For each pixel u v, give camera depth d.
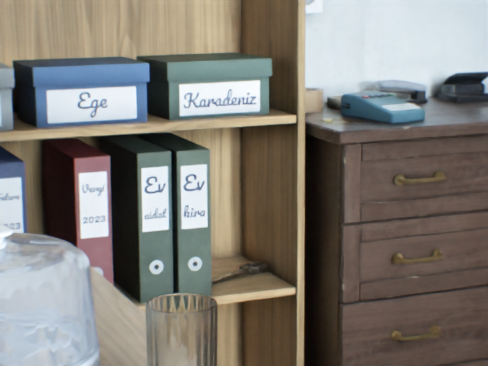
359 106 2.527
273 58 2.547
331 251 2.463
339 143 2.349
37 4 2.505
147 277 2.407
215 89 2.408
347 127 2.401
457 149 2.485
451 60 2.962
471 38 2.974
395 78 2.906
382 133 2.381
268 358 2.706
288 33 2.465
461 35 2.961
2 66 2.271
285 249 2.567
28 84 2.289
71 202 2.344
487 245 2.569
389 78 2.899
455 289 2.554
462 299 2.559
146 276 2.405
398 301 2.492
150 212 2.384
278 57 2.522
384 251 2.464
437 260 2.522
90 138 2.604
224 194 2.760
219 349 2.826
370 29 2.853
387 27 2.871
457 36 2.956
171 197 2.398
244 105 2.443
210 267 2.450
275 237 2.613
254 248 2.733
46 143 2.512
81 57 2.564
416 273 2.507
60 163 2.406
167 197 2.394
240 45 2.710
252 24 2.641
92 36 2.566
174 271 2.449
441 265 2.529
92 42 2.568
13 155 2.331
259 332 2.745
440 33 2.935
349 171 2.389
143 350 1.228
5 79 2.224
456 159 2.497
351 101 2.547
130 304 1.395
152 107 2.463
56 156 2.434
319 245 2.515
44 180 2.579
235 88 2.428
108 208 2.342
